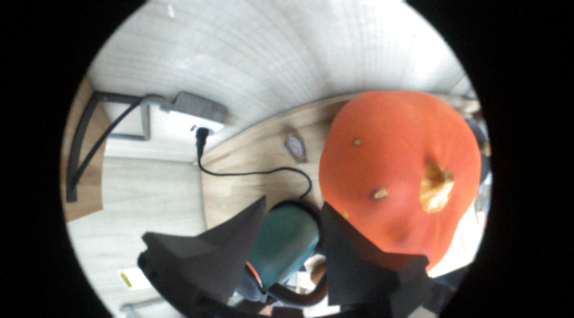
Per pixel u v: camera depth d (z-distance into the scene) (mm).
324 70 118
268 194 352
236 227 52
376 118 55
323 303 847
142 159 323
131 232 184
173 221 460
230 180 467
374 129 57
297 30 52
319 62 103
